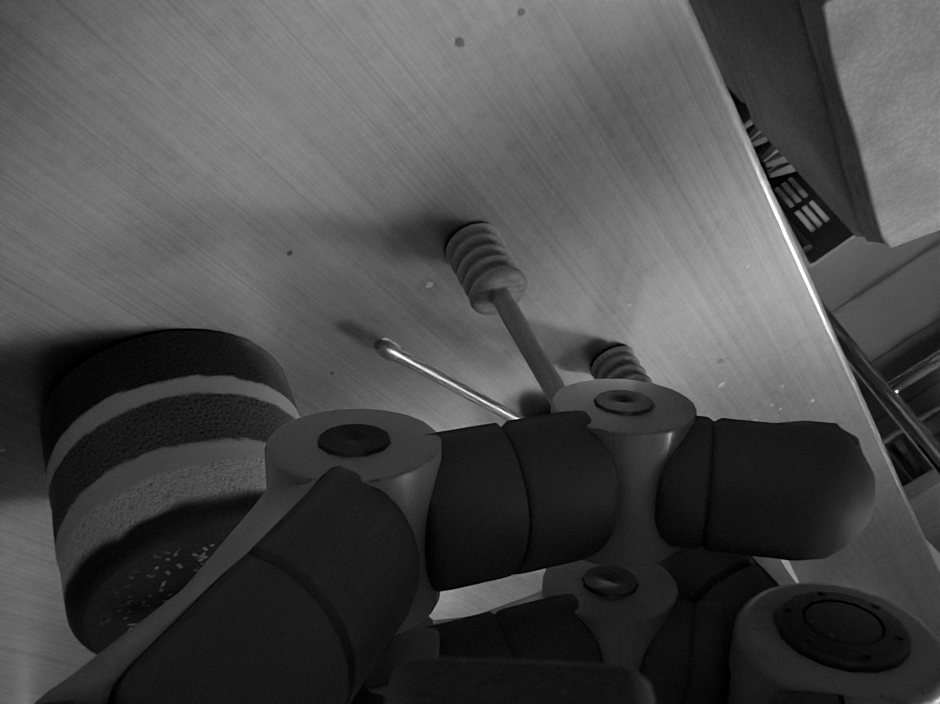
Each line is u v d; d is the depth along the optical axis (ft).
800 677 0.440
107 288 1.017
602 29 1.005
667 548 0.493
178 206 0.976
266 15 0.866
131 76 0.862
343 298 1.149
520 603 0.525
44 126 0.867
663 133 1.142
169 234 0.996
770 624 0.475
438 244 1.141
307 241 1.067
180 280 1.044
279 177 0.994
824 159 2.851
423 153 1.038
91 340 1.059
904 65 2.392
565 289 1.280
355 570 0.369
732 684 0.485
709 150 1.189
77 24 0.813
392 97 0.974
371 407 1.312
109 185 0.932
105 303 1.030
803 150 3.008
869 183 2.680
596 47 1.019
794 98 2.753
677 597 0.520
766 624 0.475
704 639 0.503
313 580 0.350
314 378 1.230
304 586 0.349
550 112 1.059
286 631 0.327
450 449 0.444
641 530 0.481
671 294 1.369
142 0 0.818
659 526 0.480
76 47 0.827
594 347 1.394
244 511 0.957
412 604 0.439
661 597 0.518
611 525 0.469
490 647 0.482
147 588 0.980
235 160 0.962
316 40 0.901
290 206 1.025
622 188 1.183
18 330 1.015
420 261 1.150
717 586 0.525
